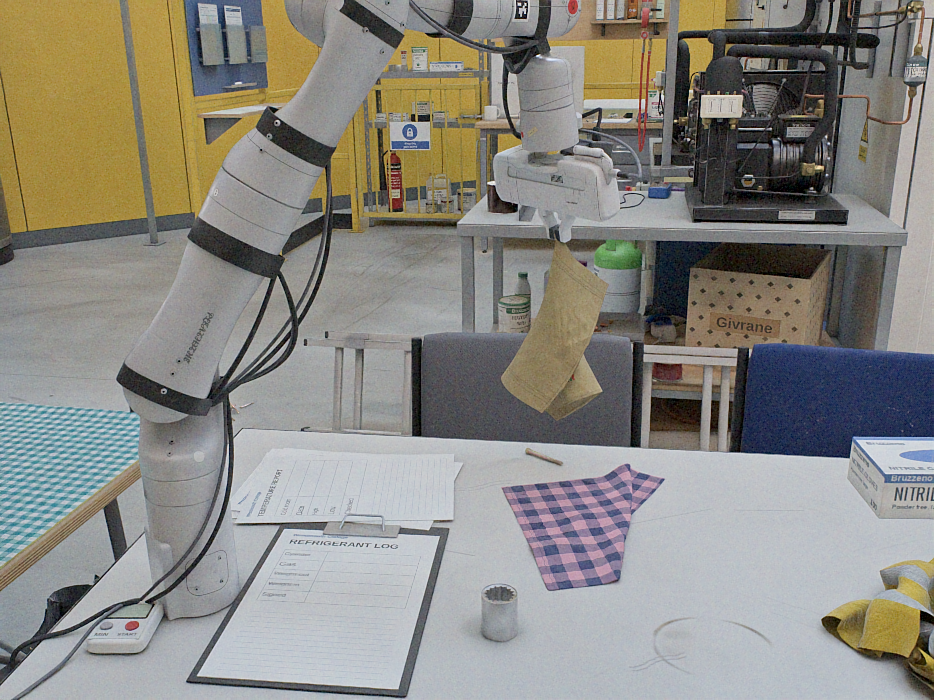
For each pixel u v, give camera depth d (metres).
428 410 1.755
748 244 3.502
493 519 1.227
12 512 1.265
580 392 1.267
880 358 1.590
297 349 4.221
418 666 0.939
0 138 6.218
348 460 1.402
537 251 6.126
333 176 7.712
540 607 1.034
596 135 1.224
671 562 1.119
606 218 1.147
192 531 0.990
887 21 3.245
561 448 1.439
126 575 1.111
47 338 4.444
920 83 2.650
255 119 7.199
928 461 1.225
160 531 0.993
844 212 2.850
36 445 1.479
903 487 1.196
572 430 1.730
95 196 6.665
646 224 2.932
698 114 3.262
